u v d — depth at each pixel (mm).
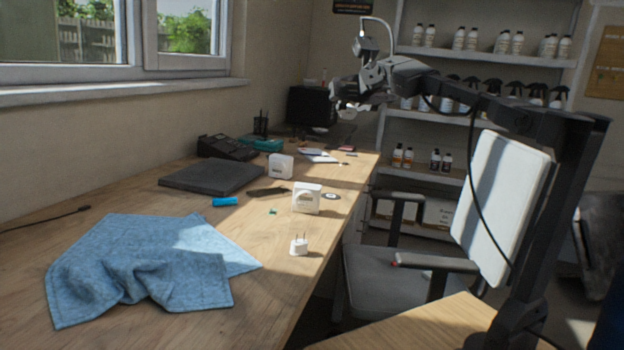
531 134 495
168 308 659
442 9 2731
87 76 1187
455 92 611
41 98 940
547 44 2373
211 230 958
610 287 1327
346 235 1719
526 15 2607
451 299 886
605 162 2702
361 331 751
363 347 709
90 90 1076
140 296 675
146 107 1354
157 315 655
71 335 592
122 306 668
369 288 1304
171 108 1492
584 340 1918
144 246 841
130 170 1331
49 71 1065
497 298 2204
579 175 487
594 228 2193
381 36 2882
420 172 2723
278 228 1028
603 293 2096
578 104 2657
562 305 2200
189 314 665
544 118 477
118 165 1272
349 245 1613
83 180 1144
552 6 2556
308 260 881
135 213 1030
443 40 2779
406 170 2738
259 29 2128
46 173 1023
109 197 1115
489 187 1348
